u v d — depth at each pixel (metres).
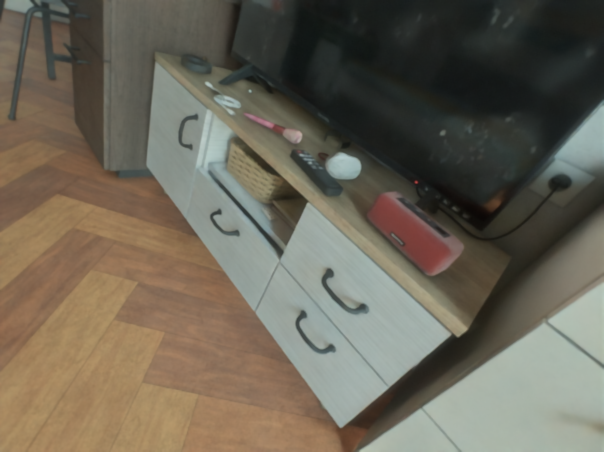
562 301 0.351
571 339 0.336
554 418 0.361
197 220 0.949
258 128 0.748
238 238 0.805
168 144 0.991
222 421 0.676
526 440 0.387
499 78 0.524
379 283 0.522
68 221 0.940
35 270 0.781
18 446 0.528
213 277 0.985
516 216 0.722
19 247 0.813
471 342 0.561
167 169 1.032
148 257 0.949
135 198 1.138
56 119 1.343
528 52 0.491
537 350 0.360
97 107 1.026
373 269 0.526
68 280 0.794
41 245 0.842
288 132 0.740
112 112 1.005
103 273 0.847
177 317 0.829
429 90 0.605
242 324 0.890
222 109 0.756
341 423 0.658
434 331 0.469
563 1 0.453
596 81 0.445
